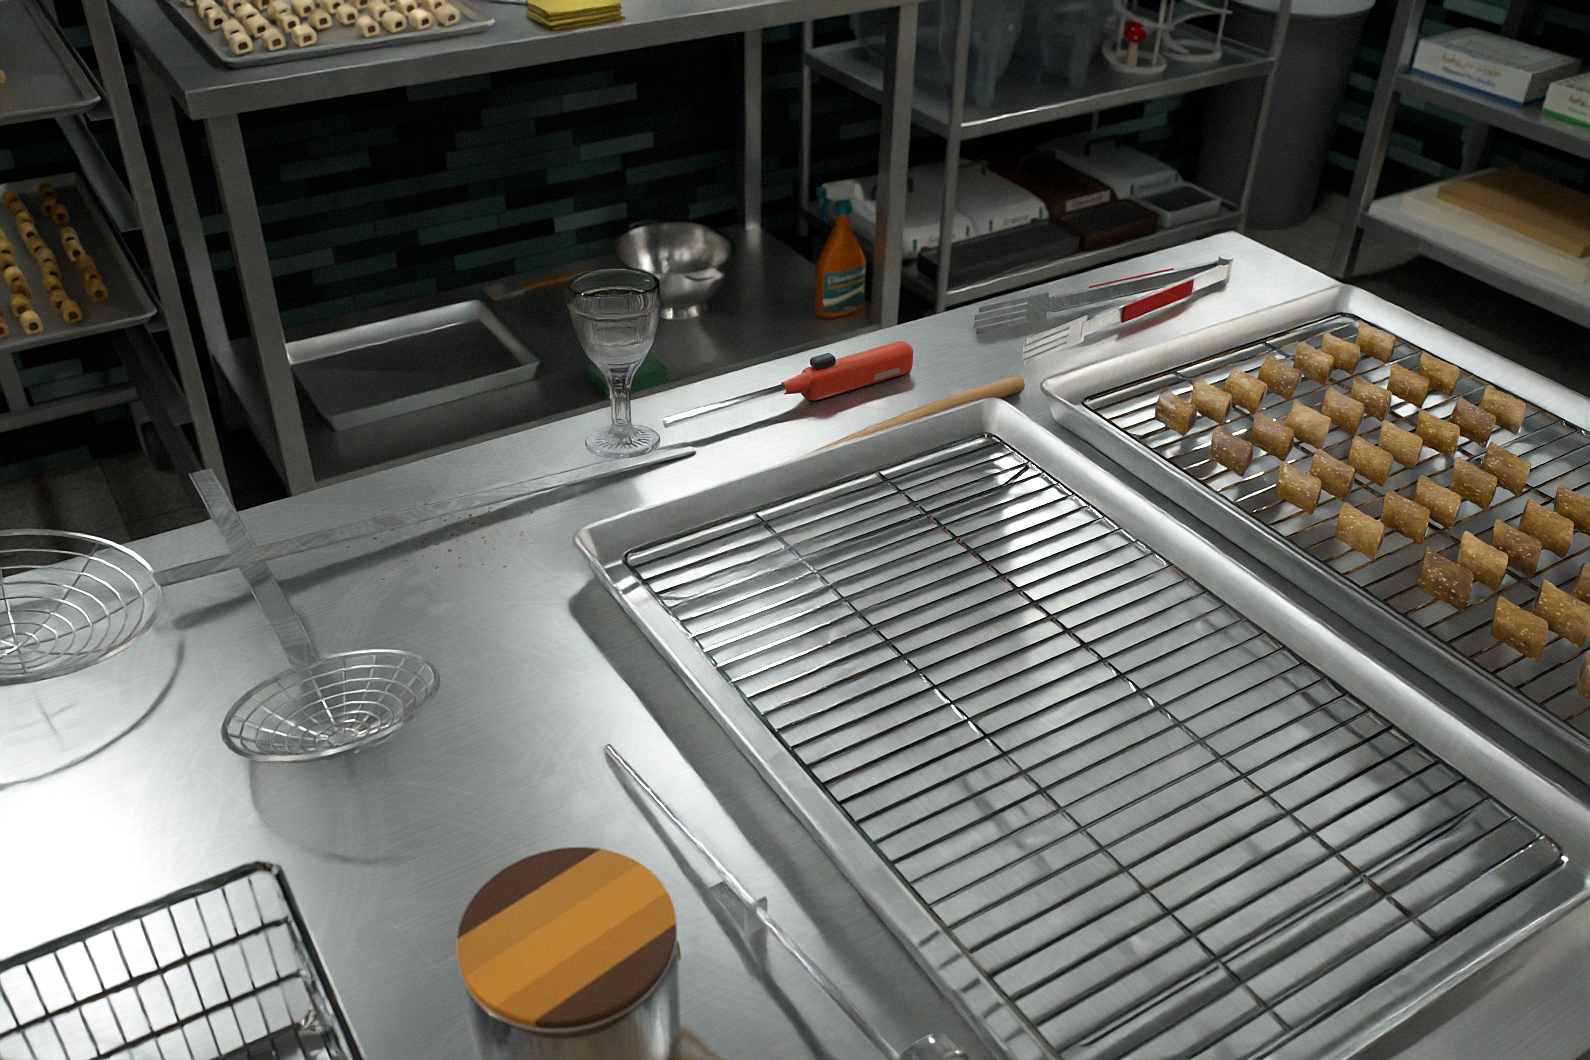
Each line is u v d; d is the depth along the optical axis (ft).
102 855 2.734
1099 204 10.774
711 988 2.515
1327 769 2.980
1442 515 3.568
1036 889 2.705
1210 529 3.687
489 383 8.430
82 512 8.528
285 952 2.559
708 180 10.377
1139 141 12.556
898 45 8.244
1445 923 2.658
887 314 9.259
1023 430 3.912
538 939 2.151
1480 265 10.224
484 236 9.649
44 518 8.471
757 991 2.511
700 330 9.162
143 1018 2.443
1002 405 3.972
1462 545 3.425
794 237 11.057
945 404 4.070
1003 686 3.172
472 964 2.112
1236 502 3.667
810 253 11.054
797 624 3.334
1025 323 4.608
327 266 9.166
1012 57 9.869
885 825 2.829
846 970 2.551
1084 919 2.649
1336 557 3.480
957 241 10.035
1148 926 2.557
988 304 4.713
